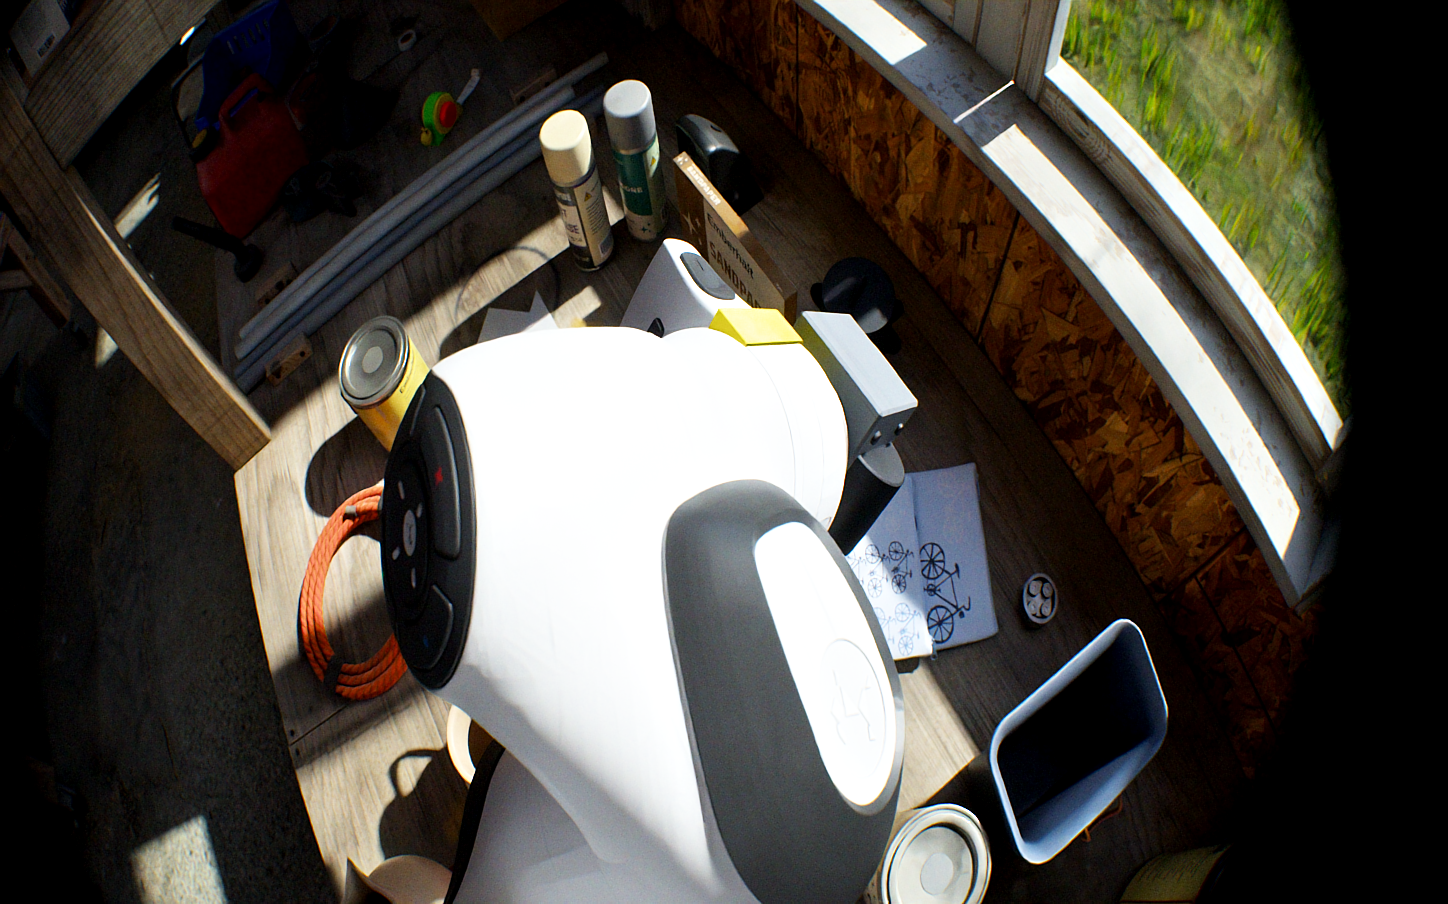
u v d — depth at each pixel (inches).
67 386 106.00
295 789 64.05
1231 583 18.49
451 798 26.54
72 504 90.22
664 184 36.98
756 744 5.62
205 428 33.06
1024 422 29.83
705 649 6.02
